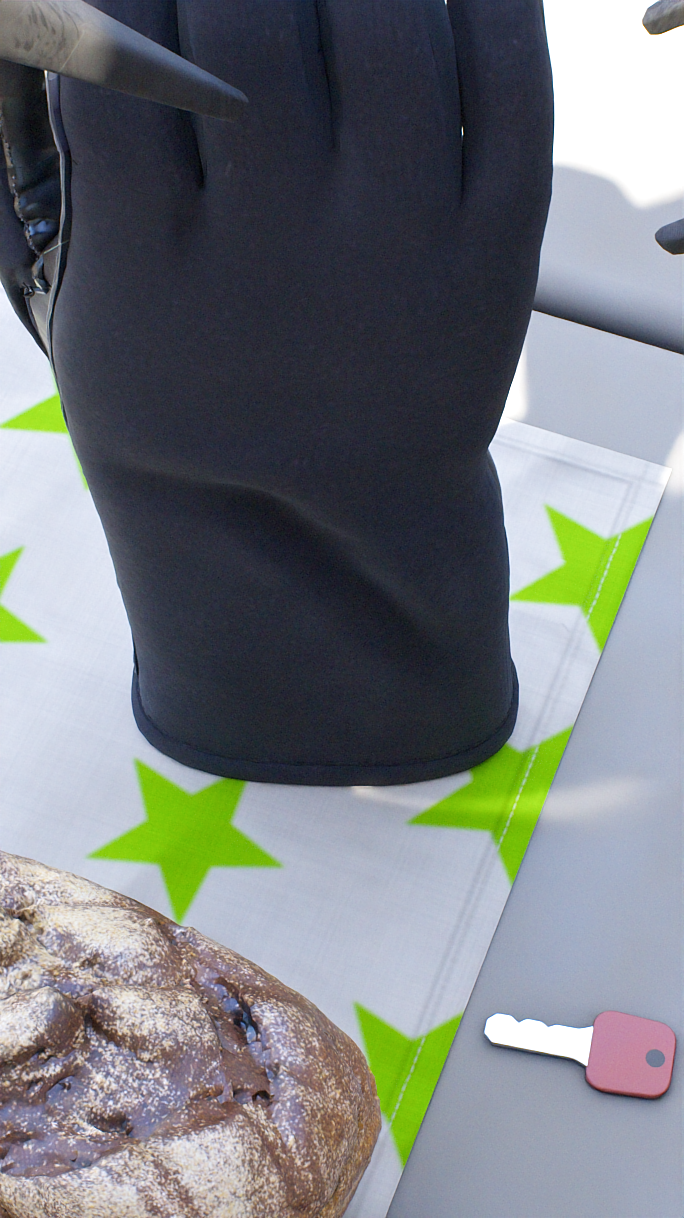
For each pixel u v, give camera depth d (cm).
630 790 71.7
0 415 78.4
